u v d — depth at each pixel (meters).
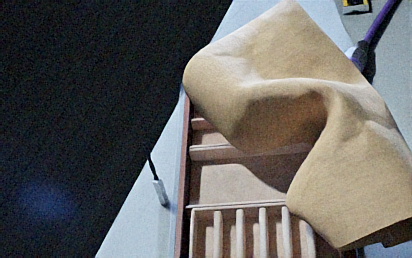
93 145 1.528
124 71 1.675
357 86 0.387
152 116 1.557
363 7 0.557
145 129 1.533
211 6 1.786
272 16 0.402
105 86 1.651
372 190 0.316
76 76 1.693
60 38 1.805
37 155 1.537
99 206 1.411
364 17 0.557
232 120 0.369
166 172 0.484
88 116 1.592
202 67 0.377
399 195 0.315
